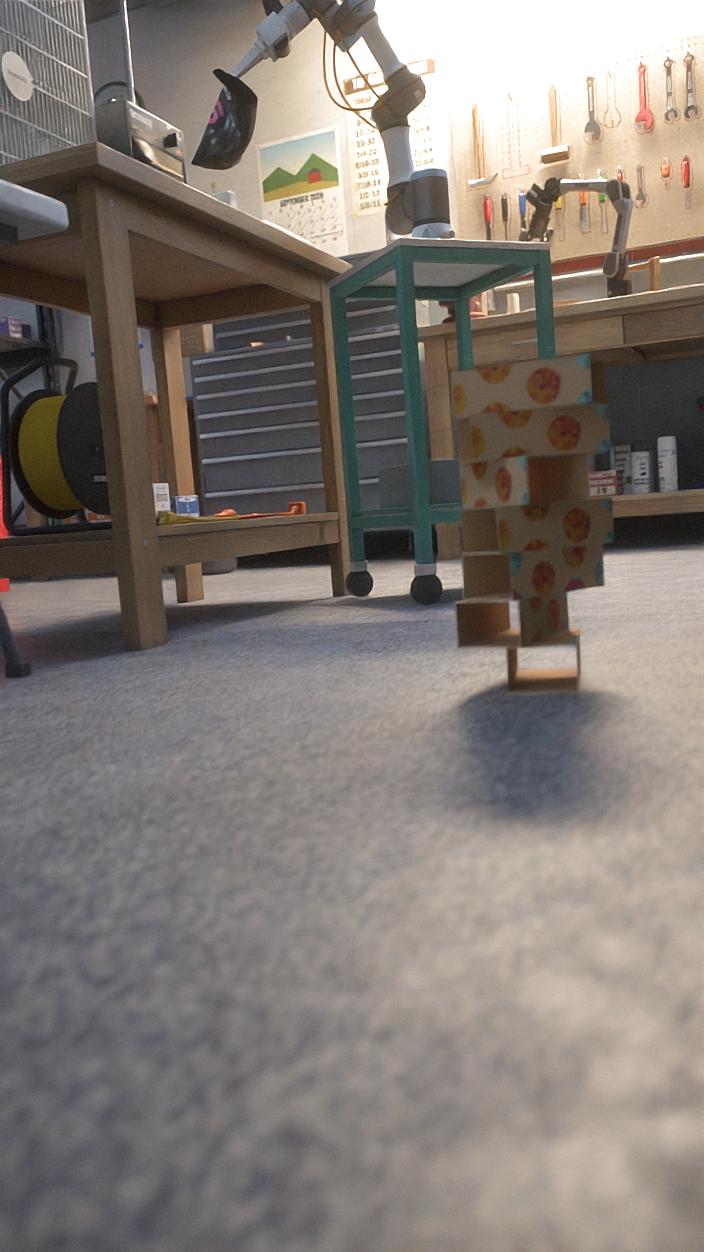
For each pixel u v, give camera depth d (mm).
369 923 551
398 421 4216
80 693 1413
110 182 1798
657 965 477
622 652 1403
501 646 1171
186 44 4874
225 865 662
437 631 1793
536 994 458
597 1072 393
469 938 522
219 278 2572
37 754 1041
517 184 4350
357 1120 374
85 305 2521
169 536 1949
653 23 4089
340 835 705
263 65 4741
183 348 5071
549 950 501
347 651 1627
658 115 4104
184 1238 319
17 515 5082
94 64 5078
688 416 4235
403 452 4226
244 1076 409
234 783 866
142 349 5190
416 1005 456
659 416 4279
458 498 2363
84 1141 374
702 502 3675
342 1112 380
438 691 1218
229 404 4504
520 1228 312
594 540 1206
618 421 4345
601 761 845
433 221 2395
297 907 581
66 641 2105
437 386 3988
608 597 2142
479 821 712
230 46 4790
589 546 1229
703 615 1730
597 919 533
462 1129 364
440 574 3240
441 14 4401
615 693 1123
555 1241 306
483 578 1233
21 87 2071
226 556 2144
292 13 2402
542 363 1148
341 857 660
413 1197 330
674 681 1166
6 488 2053
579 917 538
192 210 1996
